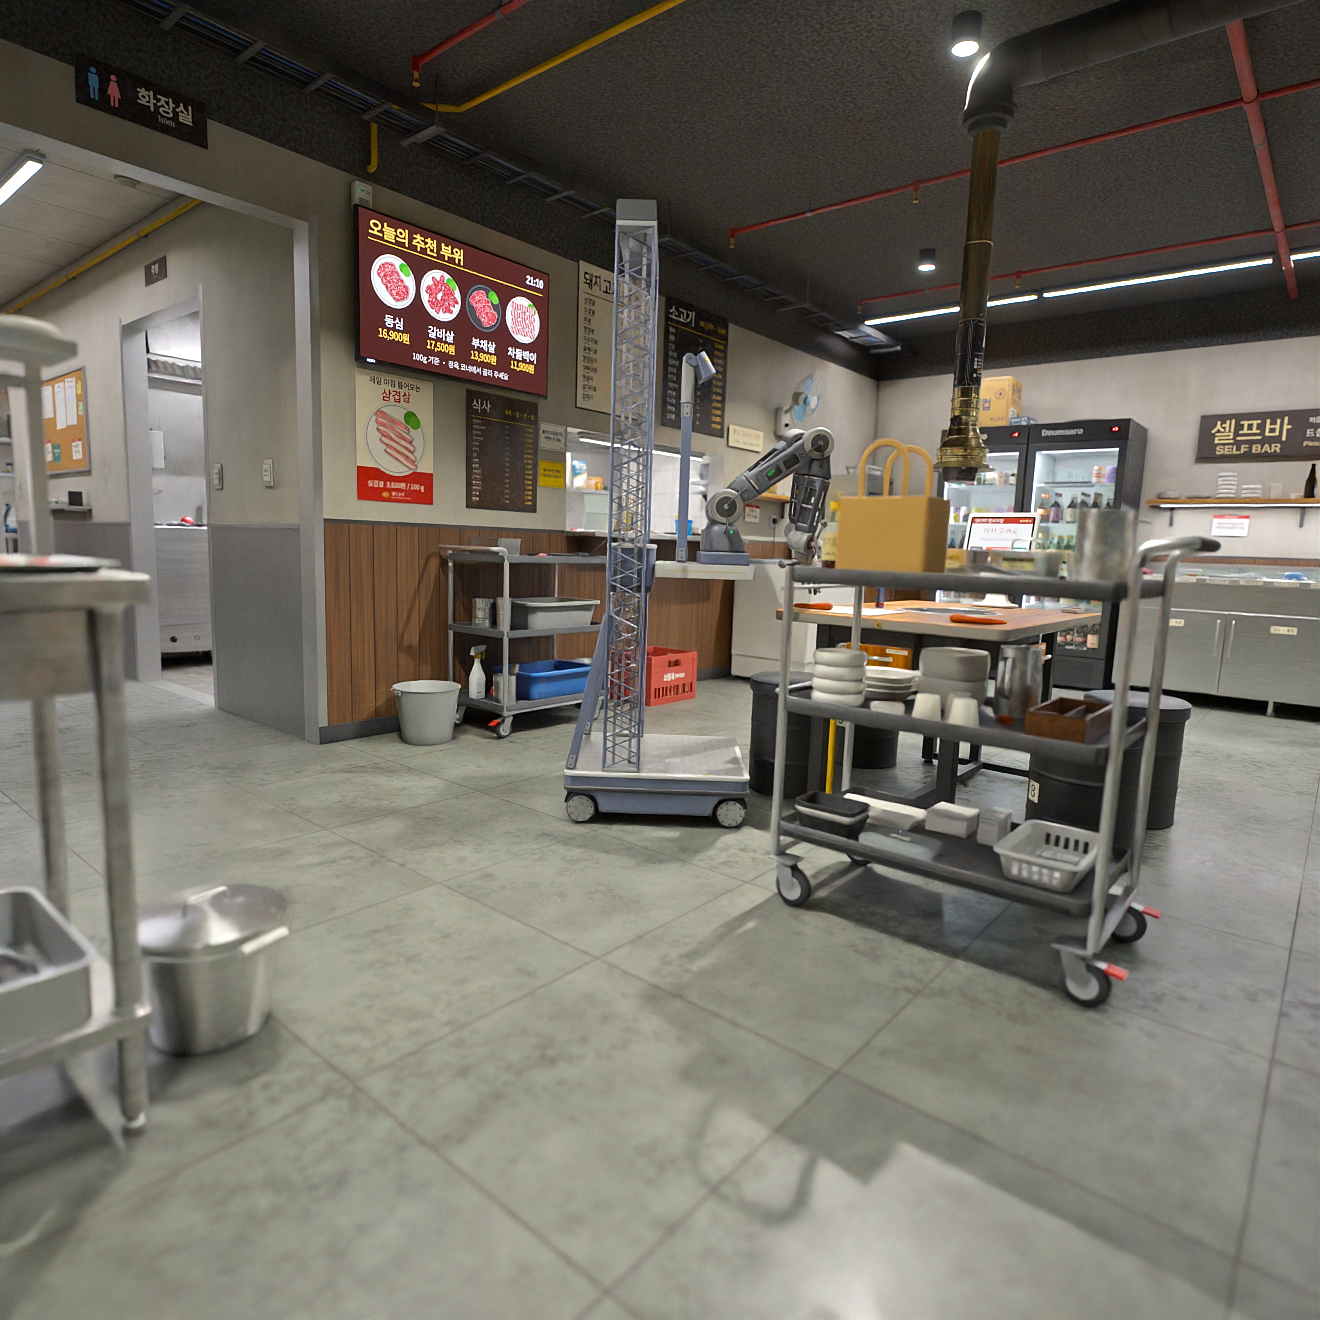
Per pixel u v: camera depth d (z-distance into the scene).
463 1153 1.258
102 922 1.954
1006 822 2.128
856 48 3.085
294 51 2.942
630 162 4.074
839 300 6.194
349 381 3.609
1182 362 5.905
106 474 5.168
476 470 4.172
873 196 4.179
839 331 6.389
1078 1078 1.491
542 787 3.162
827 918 2.113
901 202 4.428
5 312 6.153
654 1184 1.210
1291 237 4.695
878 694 2.225
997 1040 1.601
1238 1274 1.085
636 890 2.245
